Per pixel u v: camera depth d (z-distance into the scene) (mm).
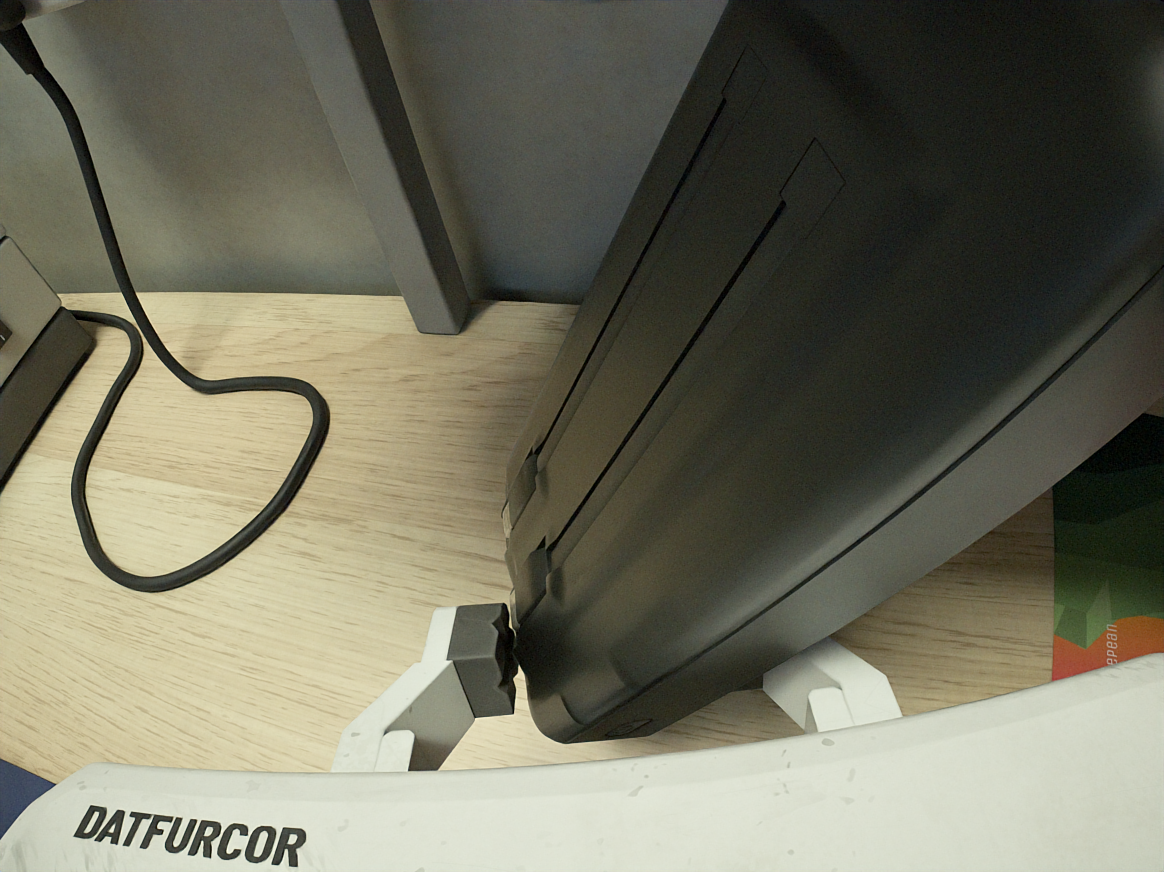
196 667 267
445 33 266
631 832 82
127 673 268
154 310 419
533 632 127
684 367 82
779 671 121
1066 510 251
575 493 114
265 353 374
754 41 71
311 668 261
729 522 74
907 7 51
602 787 88
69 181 382
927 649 231
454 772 95
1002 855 67
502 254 367
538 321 355
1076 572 235
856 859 72
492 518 291
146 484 331
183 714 255
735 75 74
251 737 247
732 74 75
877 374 55
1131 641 215
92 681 268
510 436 315
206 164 353
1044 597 233
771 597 72
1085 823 67
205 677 264
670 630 87
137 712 257
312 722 248
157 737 250
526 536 137
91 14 277
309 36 228
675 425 83
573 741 127
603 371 106
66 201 399
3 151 368
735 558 73
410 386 342
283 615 277
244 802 91
